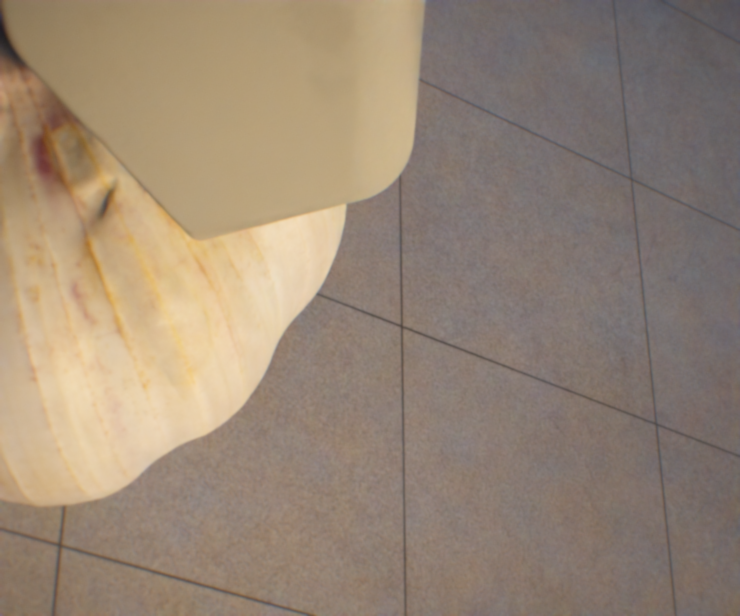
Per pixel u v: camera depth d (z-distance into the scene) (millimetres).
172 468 1514
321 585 1552
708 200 2180
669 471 1901
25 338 145
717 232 2160
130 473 159
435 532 1660
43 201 145
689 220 2137
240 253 152
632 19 2266
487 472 1737
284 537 1552
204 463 1537
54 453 150
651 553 1824
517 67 2072
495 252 1896
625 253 2031
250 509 1543
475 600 1651
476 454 1739
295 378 1644
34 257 145
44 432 148
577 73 2139
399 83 119
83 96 116
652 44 2267
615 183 2082
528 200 1970
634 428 1899
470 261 1865
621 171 2100
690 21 2348
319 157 123
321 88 116
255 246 153
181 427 157
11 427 148
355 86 116
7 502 1404
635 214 2077
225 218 129
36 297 145
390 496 1647
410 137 127
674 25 2319
